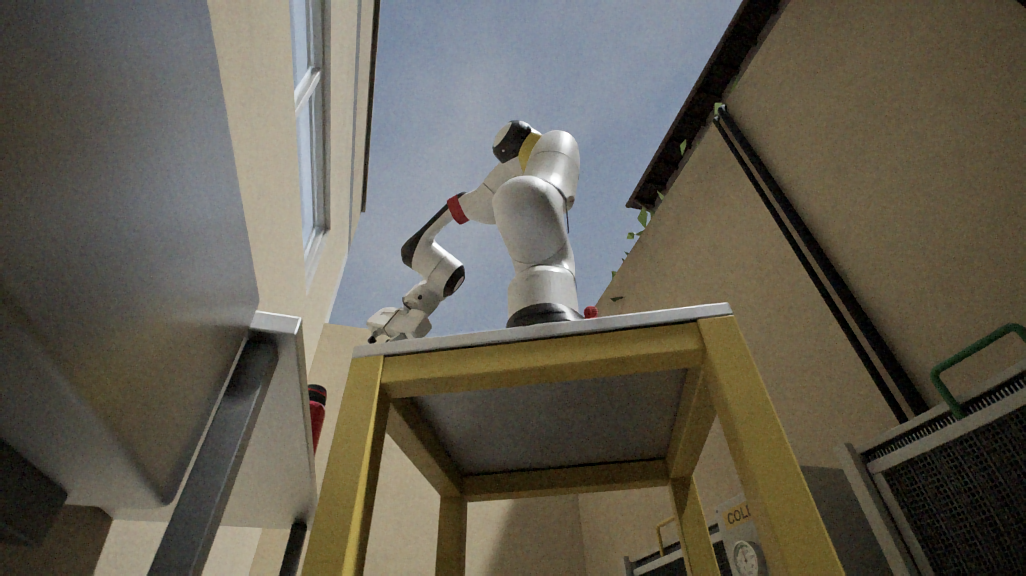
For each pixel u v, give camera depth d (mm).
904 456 657
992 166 1035
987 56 1072
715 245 1984
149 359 271
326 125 2328
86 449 257
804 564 303
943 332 1081
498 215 755
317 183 2540
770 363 1581
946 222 1114
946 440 609
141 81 220
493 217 1164
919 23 1254
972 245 1051
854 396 1269
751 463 351
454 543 669
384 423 456
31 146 164
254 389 444
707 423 543
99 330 221
